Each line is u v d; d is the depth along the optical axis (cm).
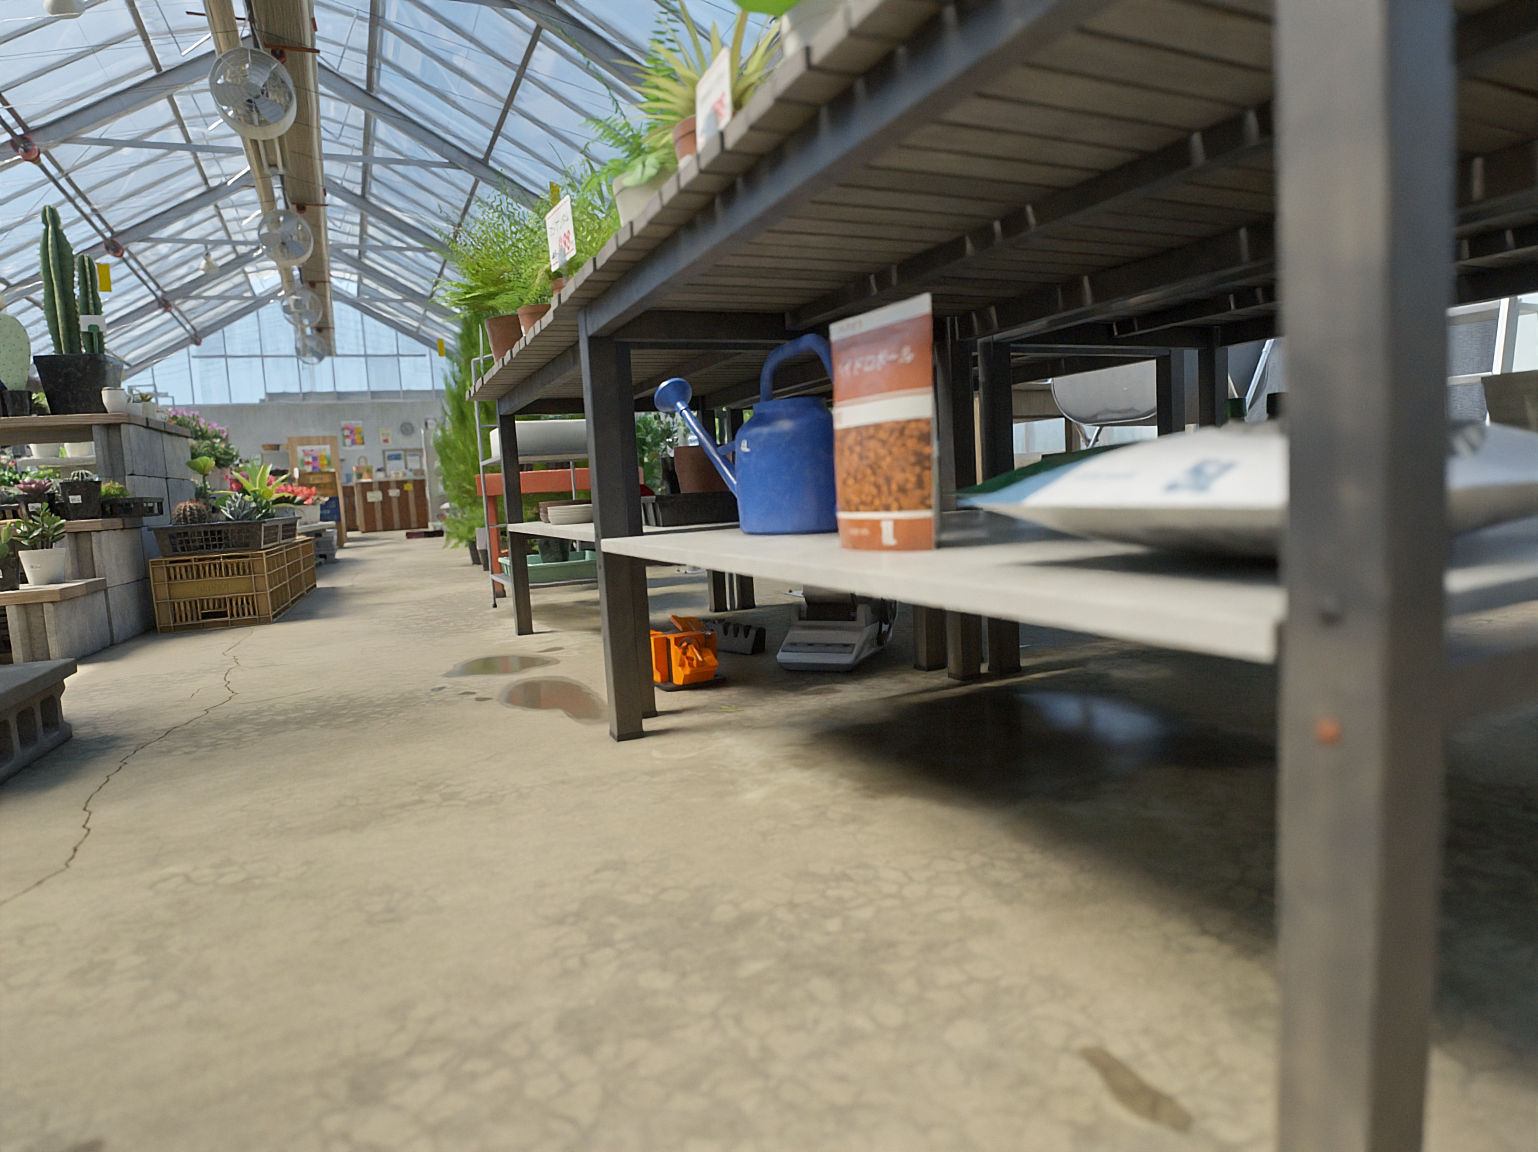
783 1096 58.4
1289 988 39.7
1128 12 56.7
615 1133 55.7
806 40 78.1
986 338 171.3
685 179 85.4
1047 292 143.9
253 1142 56.2
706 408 281.4
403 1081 61.8
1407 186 33.3
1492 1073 55.3
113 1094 61.4
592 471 142.6
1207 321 188.1
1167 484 51.4
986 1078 58.8
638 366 208.7
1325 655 36.8
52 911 91.7
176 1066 64.5
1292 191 36.1
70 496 286.9
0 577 251.6
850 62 62.0
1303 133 35.4
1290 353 36.9
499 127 762.4
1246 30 59.8
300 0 471.2
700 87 93.9
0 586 252.0
